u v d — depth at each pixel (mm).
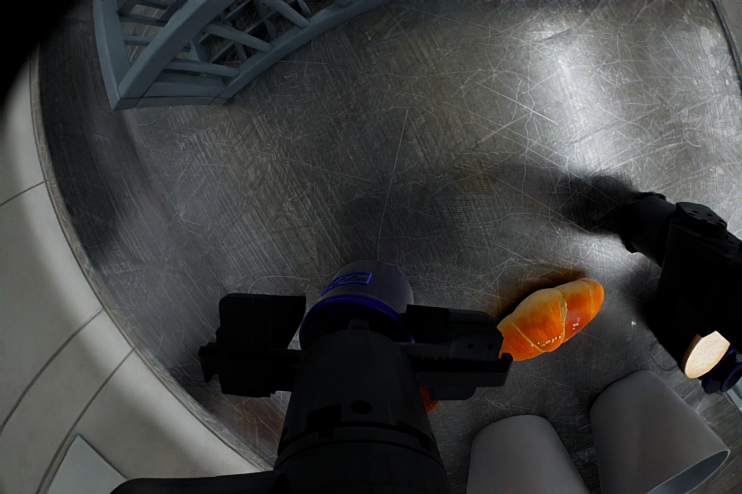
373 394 88
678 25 107
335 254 271
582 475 440
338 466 61
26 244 68
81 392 113
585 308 250
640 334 319
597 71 165
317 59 170
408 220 253
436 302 299
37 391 70
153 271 199
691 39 112
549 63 168
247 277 284
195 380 219
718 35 91
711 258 120
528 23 148
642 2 106
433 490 63
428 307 189
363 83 185
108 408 135
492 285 287
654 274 271
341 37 160
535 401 385
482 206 244
